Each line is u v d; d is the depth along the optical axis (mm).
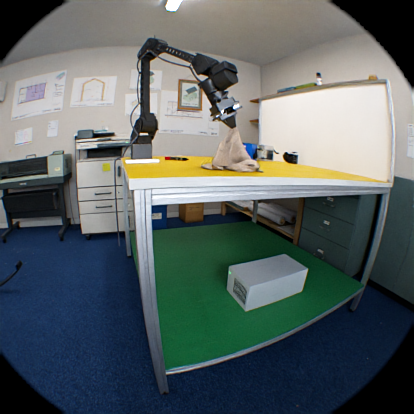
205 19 1687
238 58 2768
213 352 695
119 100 2471
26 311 966
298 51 2140
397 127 1210
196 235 1856
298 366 772
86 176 1991
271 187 557
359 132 1044
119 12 1397
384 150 887
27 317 919
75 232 2364
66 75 2100
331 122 1252
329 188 646
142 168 650
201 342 747
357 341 818
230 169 633
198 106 2832
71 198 2559
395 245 1078
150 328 540
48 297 1171
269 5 1260
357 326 937
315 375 687
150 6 1378
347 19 1035
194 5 1406
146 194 454
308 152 1518
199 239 1775
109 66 2283
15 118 1963
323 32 1470
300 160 1613
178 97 2701
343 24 1153
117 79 2378
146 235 476
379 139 908
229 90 2928
